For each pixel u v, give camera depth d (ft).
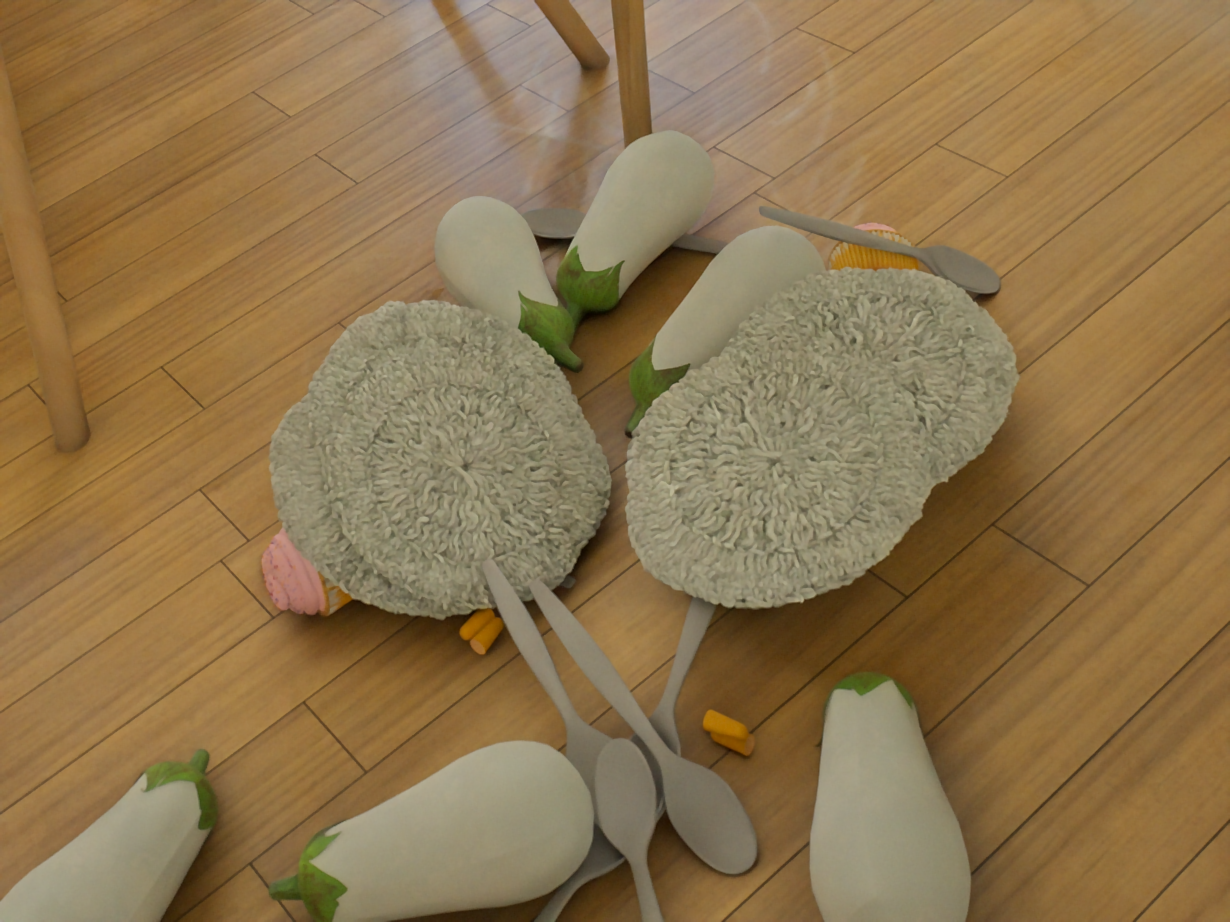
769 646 3.545
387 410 3.909
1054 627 3.442
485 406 3.959
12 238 4.394
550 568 3.753
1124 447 3.771
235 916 3.300
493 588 3.655
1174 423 3.796
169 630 3.911
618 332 4.404
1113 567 3.527
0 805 3.619
